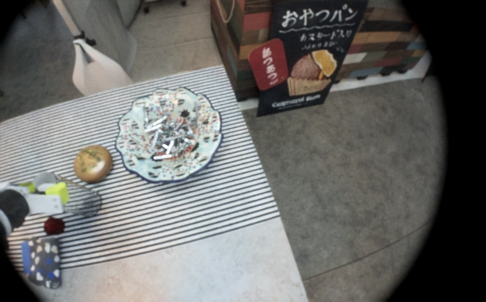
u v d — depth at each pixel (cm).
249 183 51.8
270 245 45.6
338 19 92.6
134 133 52.6
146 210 49.4
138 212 49.3
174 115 57.8
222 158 54.9
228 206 49.5
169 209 49.5
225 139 57.3
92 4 109.4
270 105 134.9
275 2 82.1
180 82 66.4
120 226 47.9
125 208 49.7
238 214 48.7
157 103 56.0
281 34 94.5
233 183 51.9
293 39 98.0
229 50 126.8
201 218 48.5
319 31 96.7
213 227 47.6
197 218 48.5
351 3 86.3
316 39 100.3
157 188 51.7
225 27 123.6
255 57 101.8
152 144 50.5
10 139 58.9
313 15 89.1
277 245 45.6
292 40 98.3
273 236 46.5
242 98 144.7
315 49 105.3
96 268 43.8
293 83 122.9
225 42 132.7
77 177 49.7
